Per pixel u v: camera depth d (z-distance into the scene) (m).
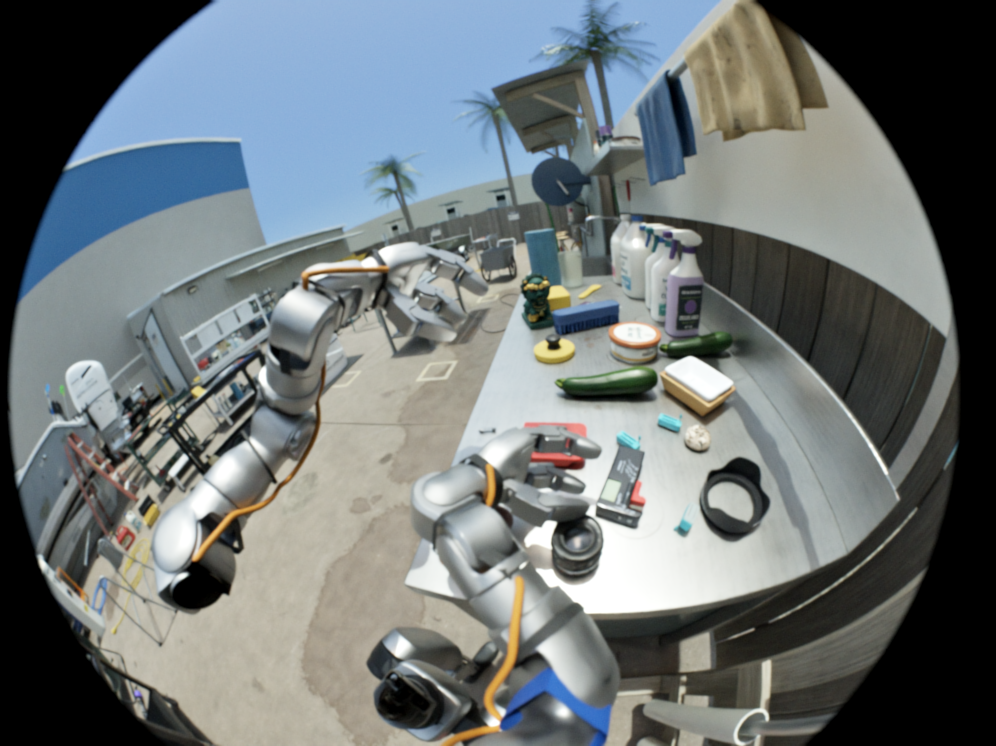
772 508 0.226
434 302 0.357
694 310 0.572
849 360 0.215
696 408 0.402
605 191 1.584
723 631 0.489
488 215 10.688
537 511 0.241
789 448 0.277
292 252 8.126
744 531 0.217
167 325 4.905
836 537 0.132
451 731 0.211
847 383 0.224
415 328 0.289
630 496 0.305
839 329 0.234
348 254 12.700
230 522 0.168
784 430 0.305
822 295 0.267
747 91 0.094
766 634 0.286
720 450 0.334
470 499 0.217
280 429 0.247
